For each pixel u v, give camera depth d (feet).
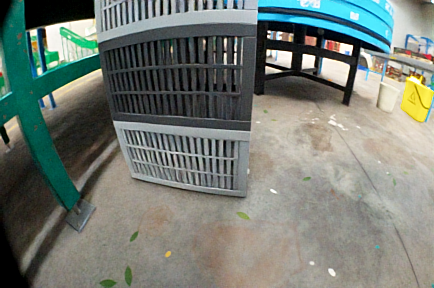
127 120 1.542
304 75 5.729
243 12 1.023
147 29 1.116
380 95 4.638
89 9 4.410
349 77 4.314
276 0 2.597
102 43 1.172
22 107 0.572
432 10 11.214
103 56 1.233
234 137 1.492
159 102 1.420
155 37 1.145
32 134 0.699
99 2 0.980
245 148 1.534
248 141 1.498
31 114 0.681
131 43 1.173
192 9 1.044
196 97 1.366
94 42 11.586
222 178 1.755
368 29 2.315
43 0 2.021
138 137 1.639
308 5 2.382
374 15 2.171
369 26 2.247
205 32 1.111
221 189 1.827
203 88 1.324
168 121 1.490
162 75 1.301
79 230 1.138
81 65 1.261
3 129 1.430
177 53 1.210
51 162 0.924
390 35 2.511
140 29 1.116
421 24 15.480
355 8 2.160
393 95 4.116
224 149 2.582
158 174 1.863
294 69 5.848
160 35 1.137
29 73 0.606
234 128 1.450
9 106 0.428
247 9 1.012
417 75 16.815
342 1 2.164
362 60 5.498
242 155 1.574
